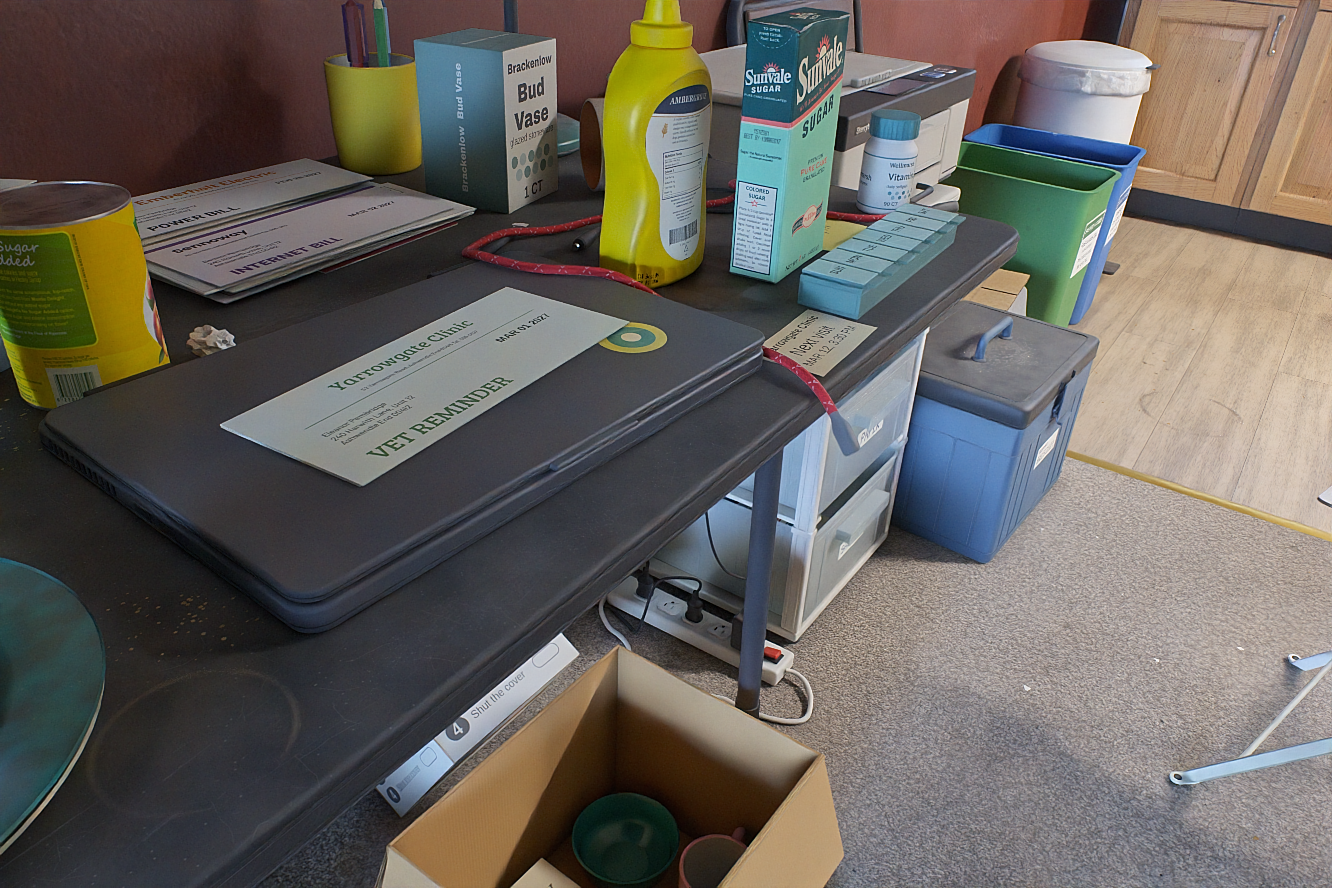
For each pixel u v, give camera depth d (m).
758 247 0.711
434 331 0.567
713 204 0.862
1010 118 2.908
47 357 0.504
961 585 1.612
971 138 2.527
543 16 1.190
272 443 0.456
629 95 0.630
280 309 0.648
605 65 1.314
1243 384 2.302
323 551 0.391
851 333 0.650
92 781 0.321
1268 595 1.622
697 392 0.544
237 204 0.778
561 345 0.558
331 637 0.384
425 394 0.502
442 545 0.418
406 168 0.921
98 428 0.465
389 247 0.752
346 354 0.542
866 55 1.397
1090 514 1.807
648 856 1.127
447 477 0.441
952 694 1.398
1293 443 2.068
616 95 0.634
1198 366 2.377
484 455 0.458
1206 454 2.014
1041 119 2.636
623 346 0.565
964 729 1.342
